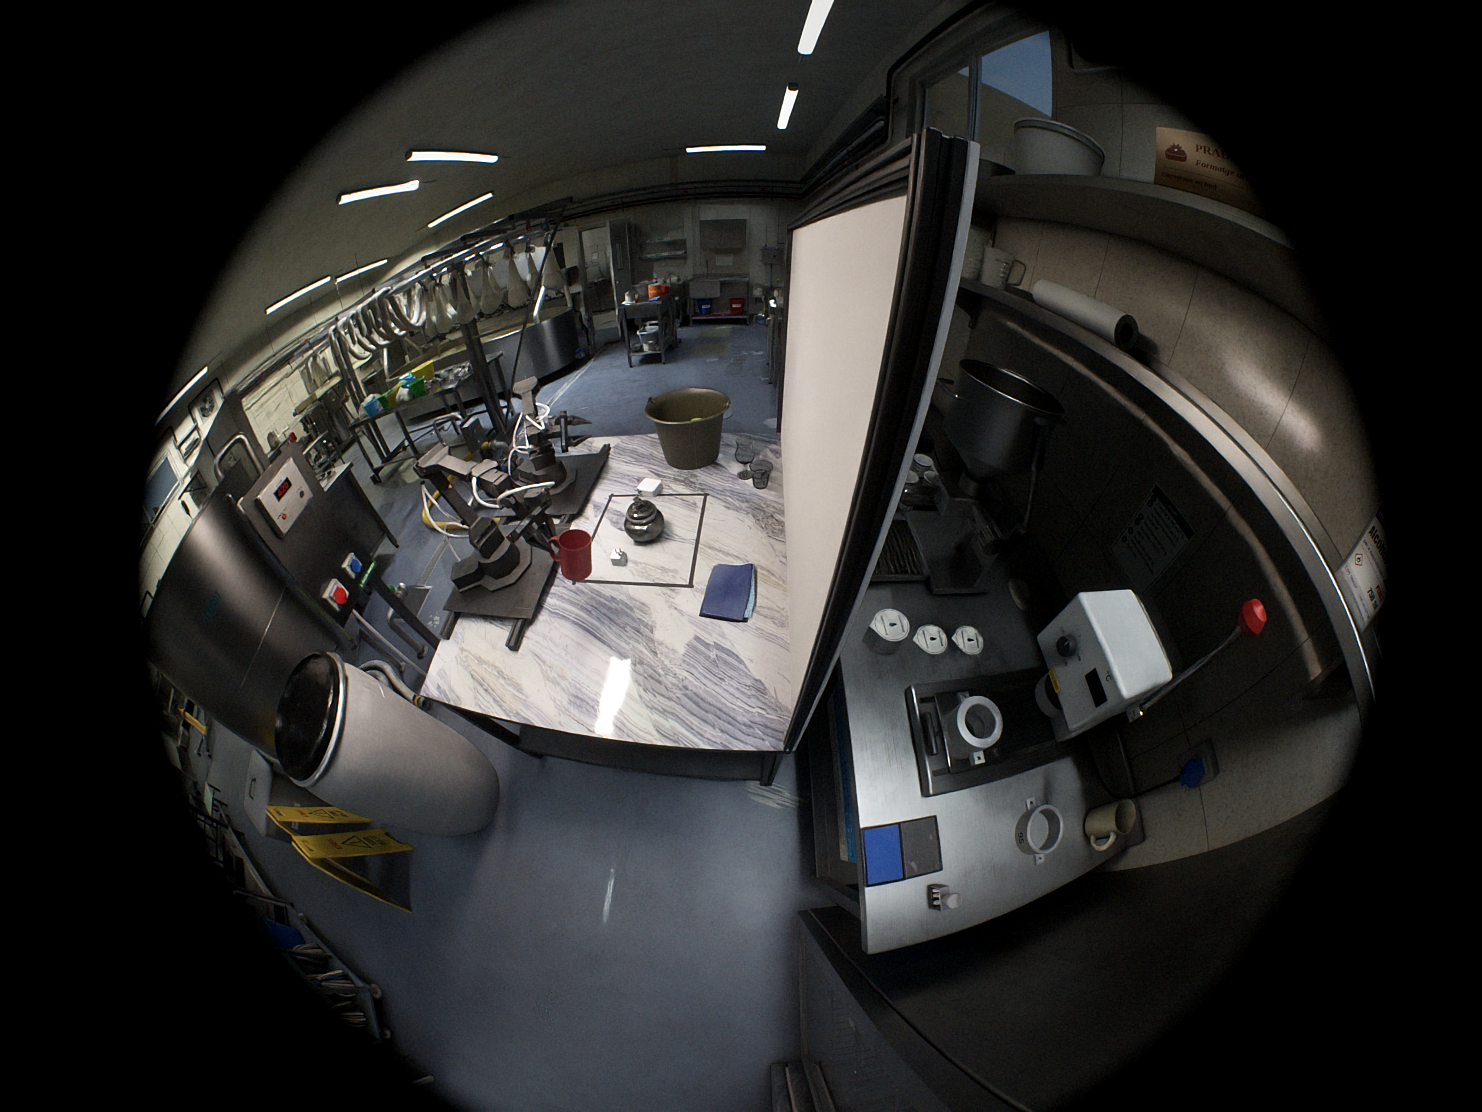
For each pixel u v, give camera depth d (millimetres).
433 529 2231
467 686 779
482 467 694
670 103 1470
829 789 1154
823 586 474
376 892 546
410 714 806
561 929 836
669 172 3606
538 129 1288
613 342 5187
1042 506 886
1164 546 460
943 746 571
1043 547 891
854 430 317
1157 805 360
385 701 699
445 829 808
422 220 2199
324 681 498
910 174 92
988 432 559
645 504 1088
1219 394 252
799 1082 353
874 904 425
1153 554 492
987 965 271
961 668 715
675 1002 691
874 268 218
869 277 233
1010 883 411
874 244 207
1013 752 544
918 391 170
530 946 744
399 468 2927
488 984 534
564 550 764
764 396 3516
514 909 843
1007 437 541
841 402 367
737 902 1013
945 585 822
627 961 795
